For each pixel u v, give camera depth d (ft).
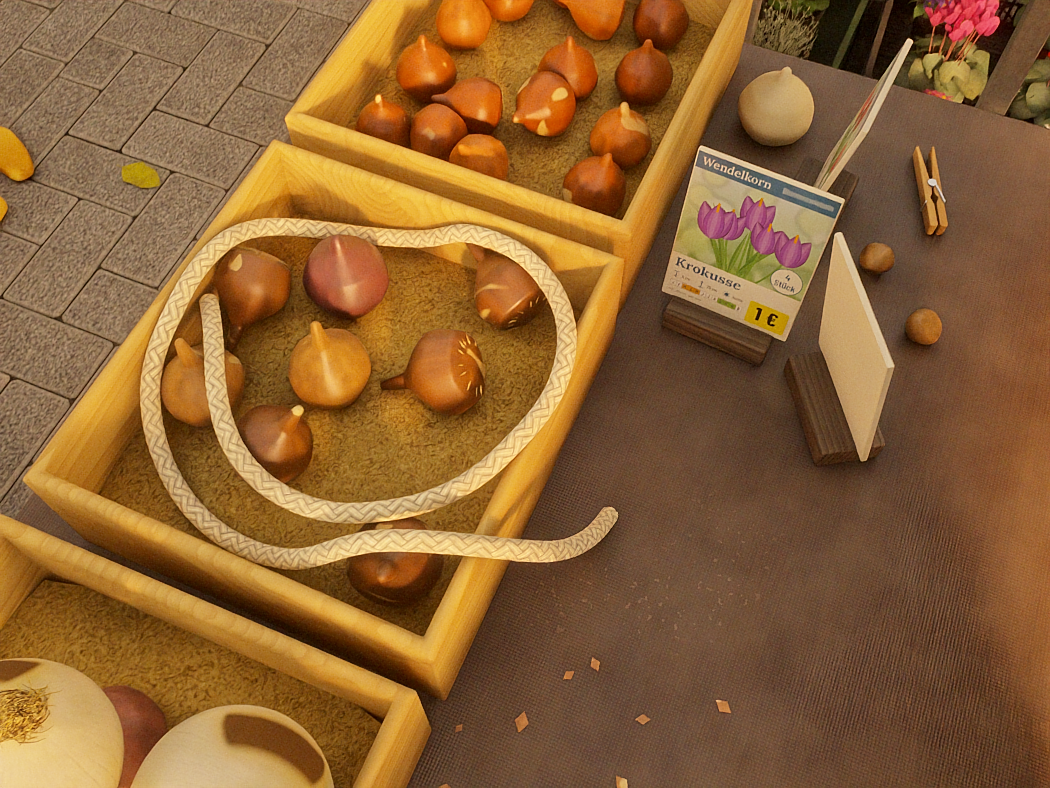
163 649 1.733
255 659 1.718
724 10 2.429
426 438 1.917
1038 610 1.876
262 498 1.859
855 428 1.948
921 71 5.332
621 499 1.987
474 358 1.872
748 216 1.920
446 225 2.037
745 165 1.847
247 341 2.029
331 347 1.841
